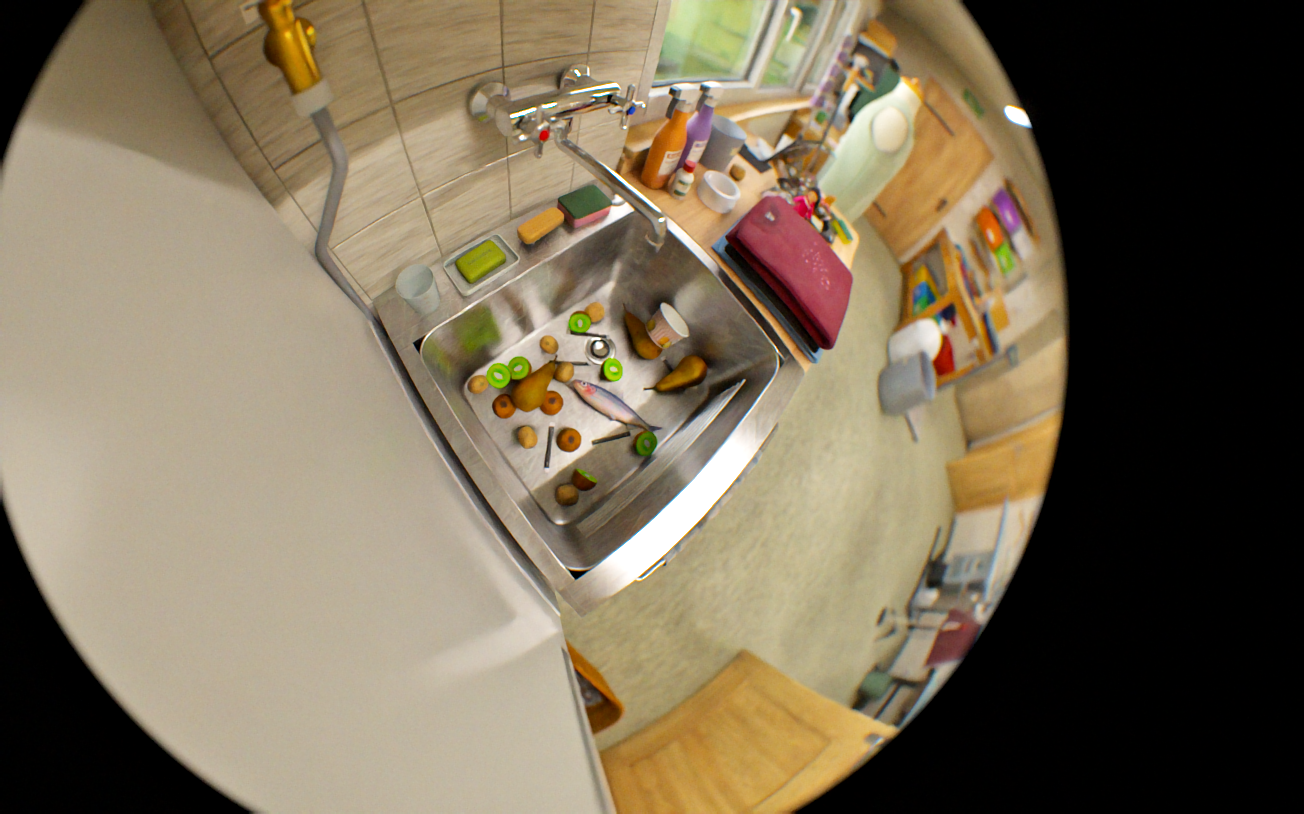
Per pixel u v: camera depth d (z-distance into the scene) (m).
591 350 0.745
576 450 0.652
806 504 1.045
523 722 0.075
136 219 0.051
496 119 0.312
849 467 1.082
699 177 0.655
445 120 0.329
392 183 0.359
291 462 0.107
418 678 0.067
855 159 0.527
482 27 0.242
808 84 0.989
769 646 0.710
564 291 0.696
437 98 0.296
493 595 0.201
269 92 0.169
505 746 0.052
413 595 0.117
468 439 0.420
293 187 0.268
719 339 0.601
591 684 0.734
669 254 0.613
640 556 0.346
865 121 0.418
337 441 0.162
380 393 0.314
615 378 0.684
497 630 0.154
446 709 0.059
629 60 0.381
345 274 0.425
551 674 0.146
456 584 0.166
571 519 0.589
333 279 0.379
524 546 0.359
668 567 1.012
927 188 1.041
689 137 0.550
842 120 0.992
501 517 0.376
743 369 0.566
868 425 1.168
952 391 1.108
